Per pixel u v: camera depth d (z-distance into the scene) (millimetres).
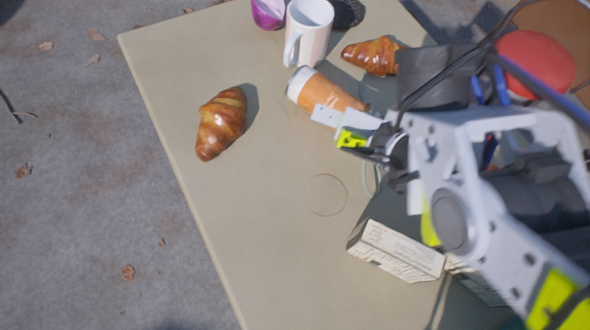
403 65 249
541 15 744
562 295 132
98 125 1329
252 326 425
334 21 665
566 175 183
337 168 533
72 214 1170
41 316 1029
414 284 464
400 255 392
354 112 360
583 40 686
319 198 508
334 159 540
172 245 1151
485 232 173
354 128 366
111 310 1050
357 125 365
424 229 260
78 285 1074
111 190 1218
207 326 1052
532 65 388
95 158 1267
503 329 421
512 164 195
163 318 1052
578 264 140
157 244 1148
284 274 456
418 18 1753
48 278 1076
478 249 177
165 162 1283
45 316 1029
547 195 177
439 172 203
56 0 1601
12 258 1093
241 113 523
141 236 1156
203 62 605
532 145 214
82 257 1111
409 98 233
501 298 423
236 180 510
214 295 1093
